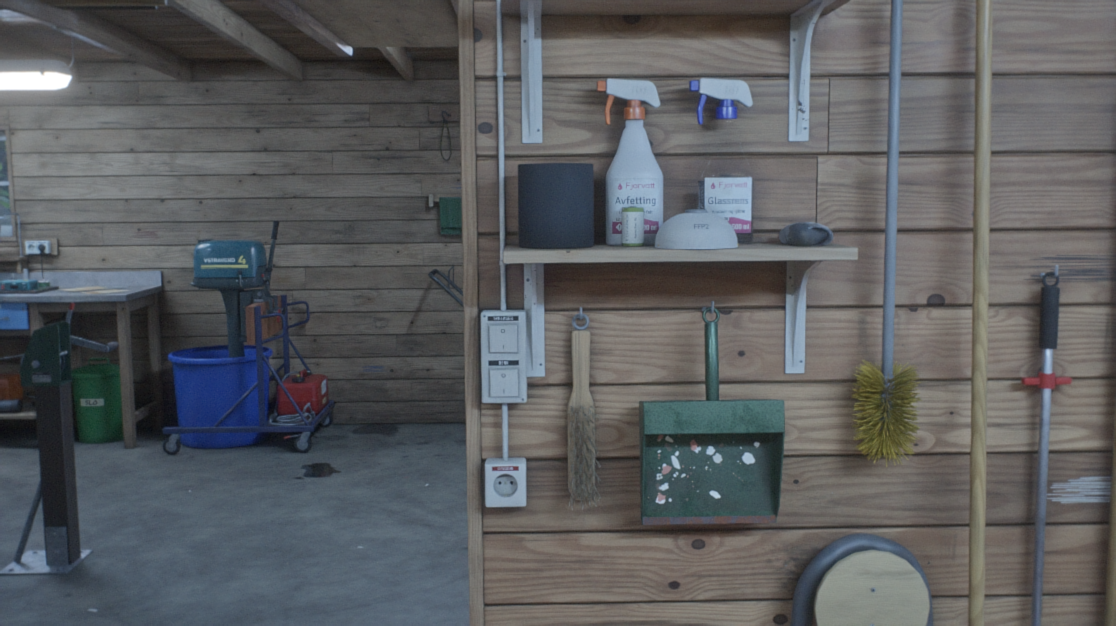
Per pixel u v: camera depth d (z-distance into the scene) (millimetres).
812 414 1834
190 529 4745
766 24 1758
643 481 1750
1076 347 1834
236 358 6149
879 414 1744
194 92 6572
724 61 1763
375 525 4779
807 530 1861
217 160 6623
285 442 6361
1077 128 1791
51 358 4184
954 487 1856
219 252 6182
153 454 6099
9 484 5499
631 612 1867
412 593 3973
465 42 1742
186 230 6667
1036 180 1799
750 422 1727
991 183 1797
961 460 1851
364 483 5462
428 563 4289
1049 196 1802
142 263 6683
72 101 6560
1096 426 1850
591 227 1677
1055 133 1791
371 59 6557
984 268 1725
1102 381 1843
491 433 1823
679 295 1806
